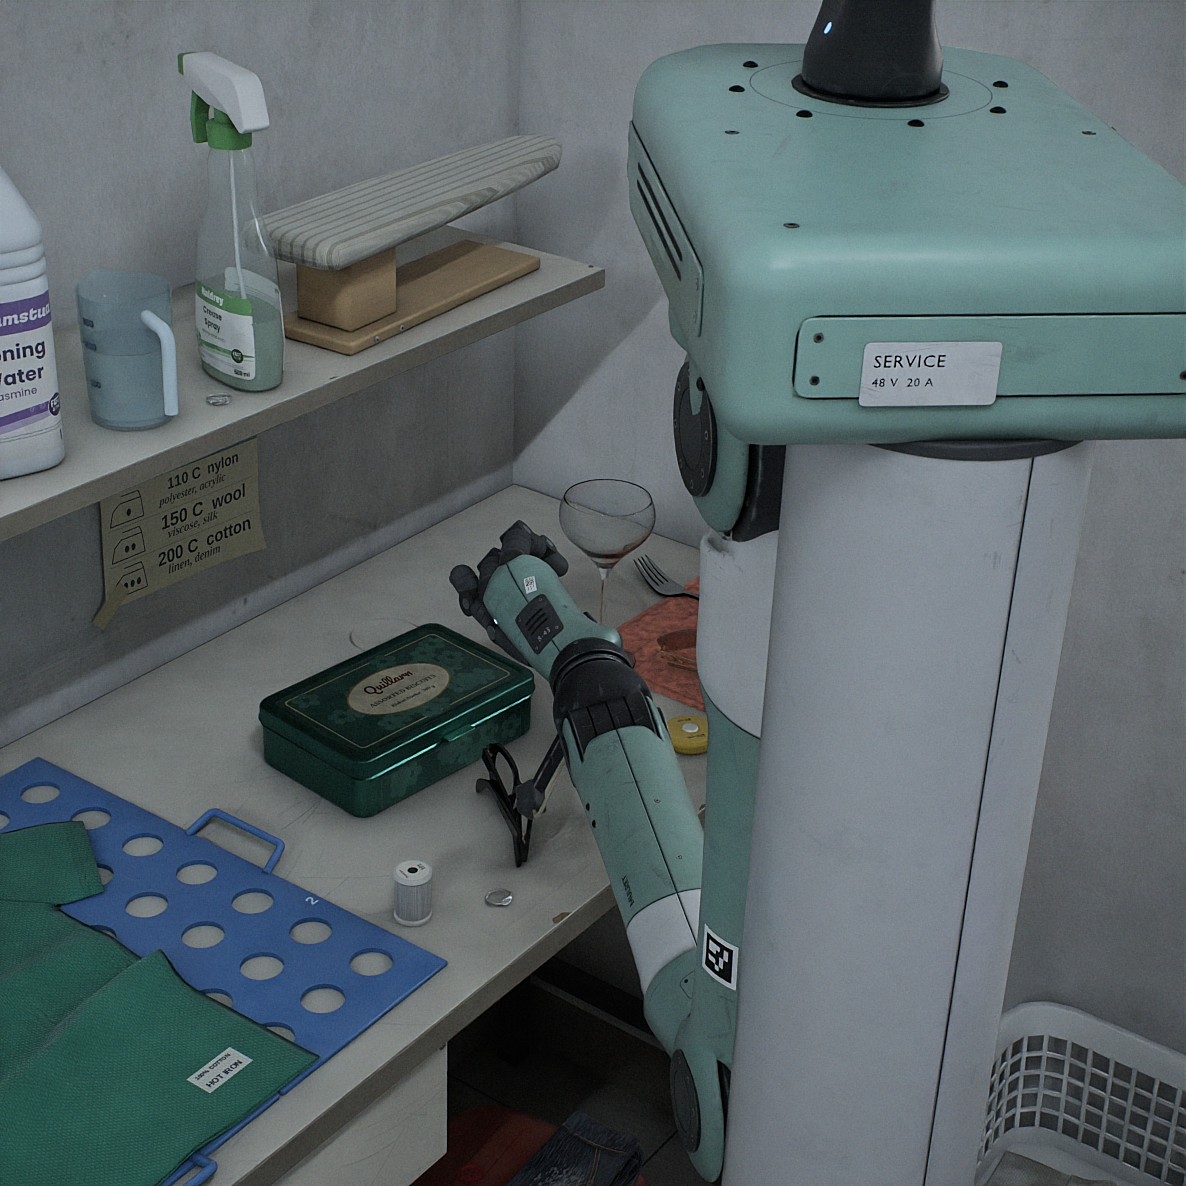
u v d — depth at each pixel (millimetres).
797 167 773
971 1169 933
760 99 863
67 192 1693
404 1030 1487
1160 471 1861
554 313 2231
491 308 1807
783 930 862
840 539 766
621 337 2186
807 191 745
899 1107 878
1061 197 749
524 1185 2015
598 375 2225
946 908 830
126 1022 1461
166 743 1821
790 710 819
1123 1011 2110
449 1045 2631
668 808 1390
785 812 839
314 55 1881
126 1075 1422
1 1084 1381
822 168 773
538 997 2666
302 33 1859
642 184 885
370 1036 1480
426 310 1766
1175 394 728
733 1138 947
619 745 1442
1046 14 1768
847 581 771
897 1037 859
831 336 701
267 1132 1389
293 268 1883
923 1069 870
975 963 853
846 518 761
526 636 1596
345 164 1961
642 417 2209
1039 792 2073
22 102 1628
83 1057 1427
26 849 1655
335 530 2122
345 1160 1468
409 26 1975
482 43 2074
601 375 2223
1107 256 706
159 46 1726
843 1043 865
